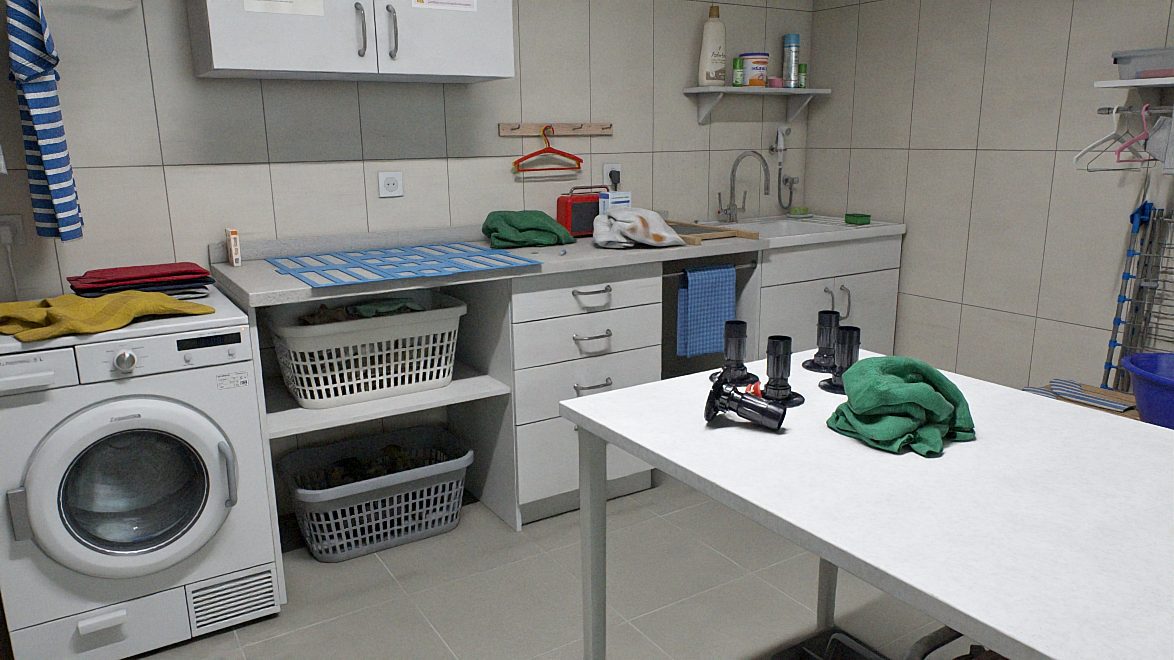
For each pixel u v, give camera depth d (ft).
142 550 6.613
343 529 8.298
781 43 12.075
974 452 4.163
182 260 8.390
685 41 11.164
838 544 3.256
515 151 10.133
